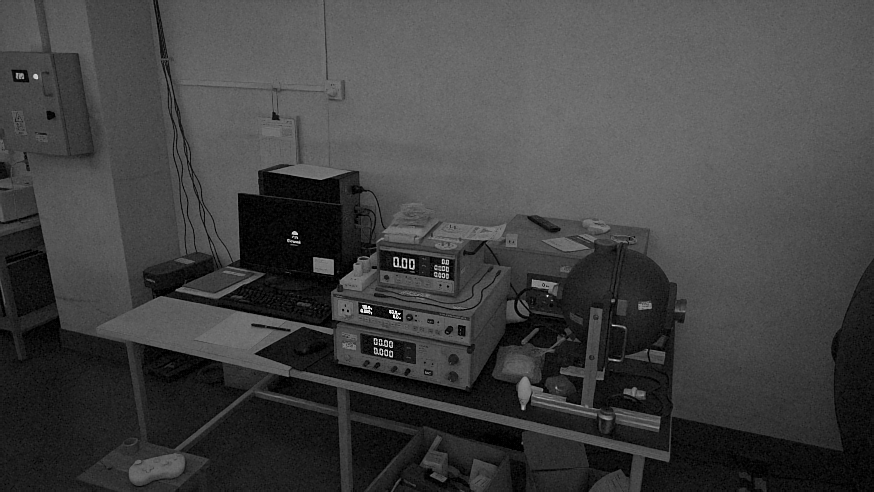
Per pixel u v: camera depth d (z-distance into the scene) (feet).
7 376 10.724
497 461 7.545
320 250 8.069
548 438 7.654
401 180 9.608
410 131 9.316
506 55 8.487
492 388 5.938
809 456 8.598
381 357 6.084
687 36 7.645
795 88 7.402
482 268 6.759
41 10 9.483
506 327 7.194
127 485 6.032
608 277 5.401
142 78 10.361
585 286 5.488
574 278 5.641
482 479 7.205
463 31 8.599
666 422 5.448
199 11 10.004
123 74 9.999
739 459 8.729
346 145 9.770
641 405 5.696
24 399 10.061
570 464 7.453
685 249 8.400
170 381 10.583
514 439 9.069
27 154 10.587
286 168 9.095
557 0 8.052
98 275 10.844
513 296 7.515
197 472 6.263
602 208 8.635
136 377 7.198
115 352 11.244
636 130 8.176
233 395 10.254
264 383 9.634
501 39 8.448
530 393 5.490
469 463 7.764
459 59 8.733
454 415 9.796
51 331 12.356
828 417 8.380
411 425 8.611
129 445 6.426
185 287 8.155
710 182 8.041
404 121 9.303
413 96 9.137
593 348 5.324
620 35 7.909
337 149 9.848
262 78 9.954
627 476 8.482
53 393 10.239
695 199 8.167
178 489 6.019
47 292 12.150
